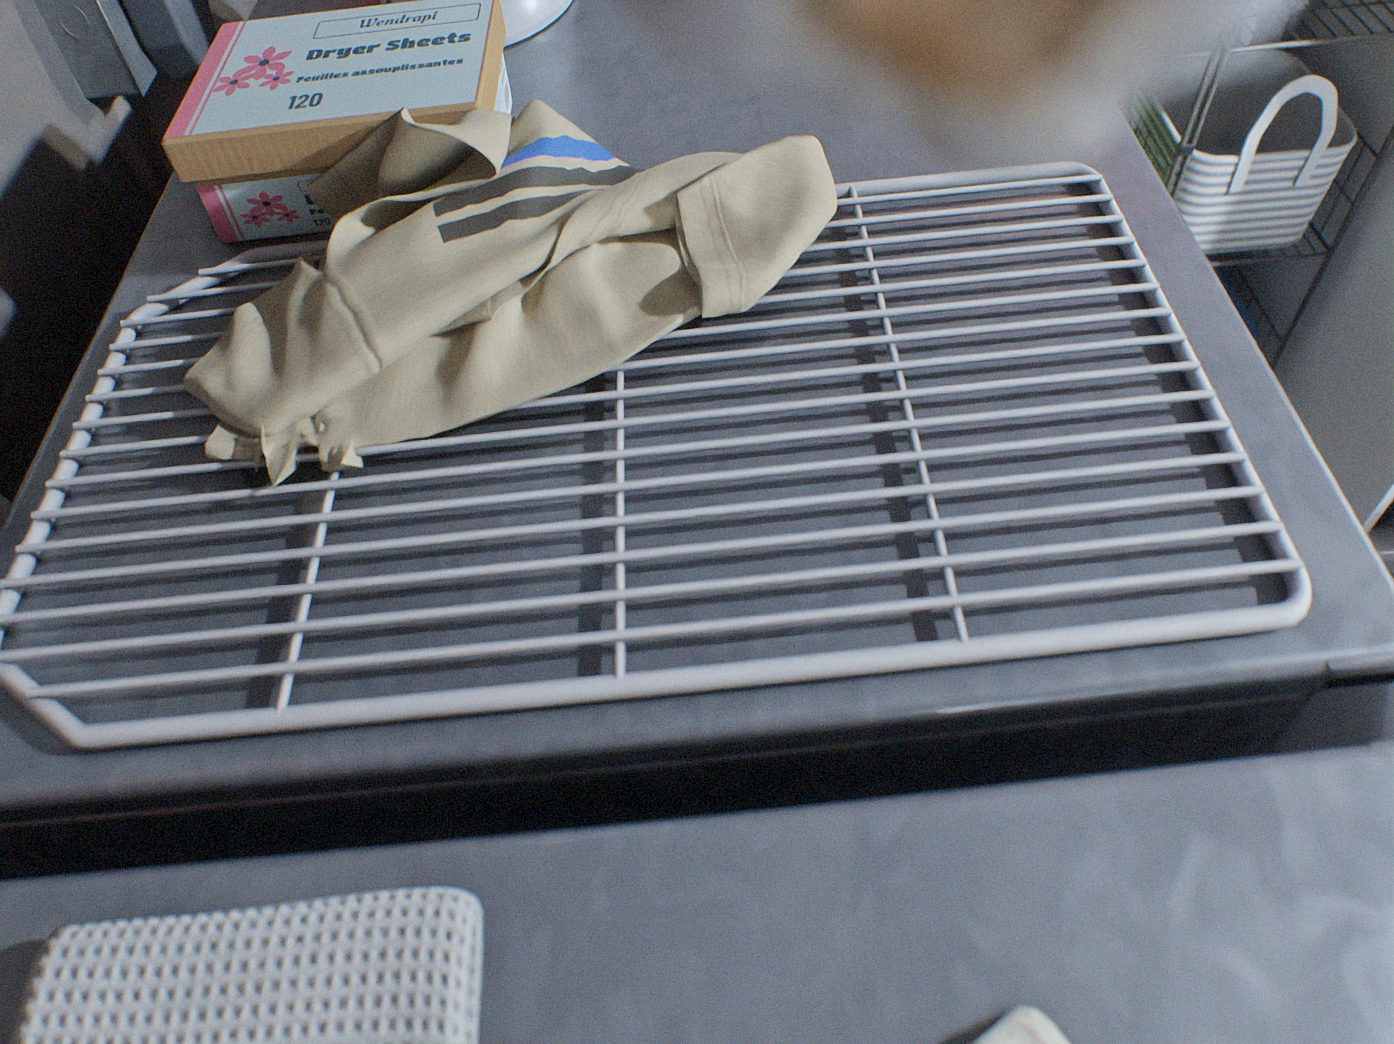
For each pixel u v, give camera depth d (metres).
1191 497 0.359
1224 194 1.275
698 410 0.417
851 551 0.368
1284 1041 0.261
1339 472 1.389
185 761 0.334
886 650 0.333
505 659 0.350
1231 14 0.059
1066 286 0.449
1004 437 0.397
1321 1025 0.262
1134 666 0.331
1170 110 1.445
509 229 0.443
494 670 0.348
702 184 0.450
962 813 0.305
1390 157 1.246
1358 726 0.361
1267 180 1.262
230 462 0.403
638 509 0.387
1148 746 0.360
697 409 0.418
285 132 0.466
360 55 0.502
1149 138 1.347
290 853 0.377
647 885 0.298
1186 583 0.349
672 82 0.582
